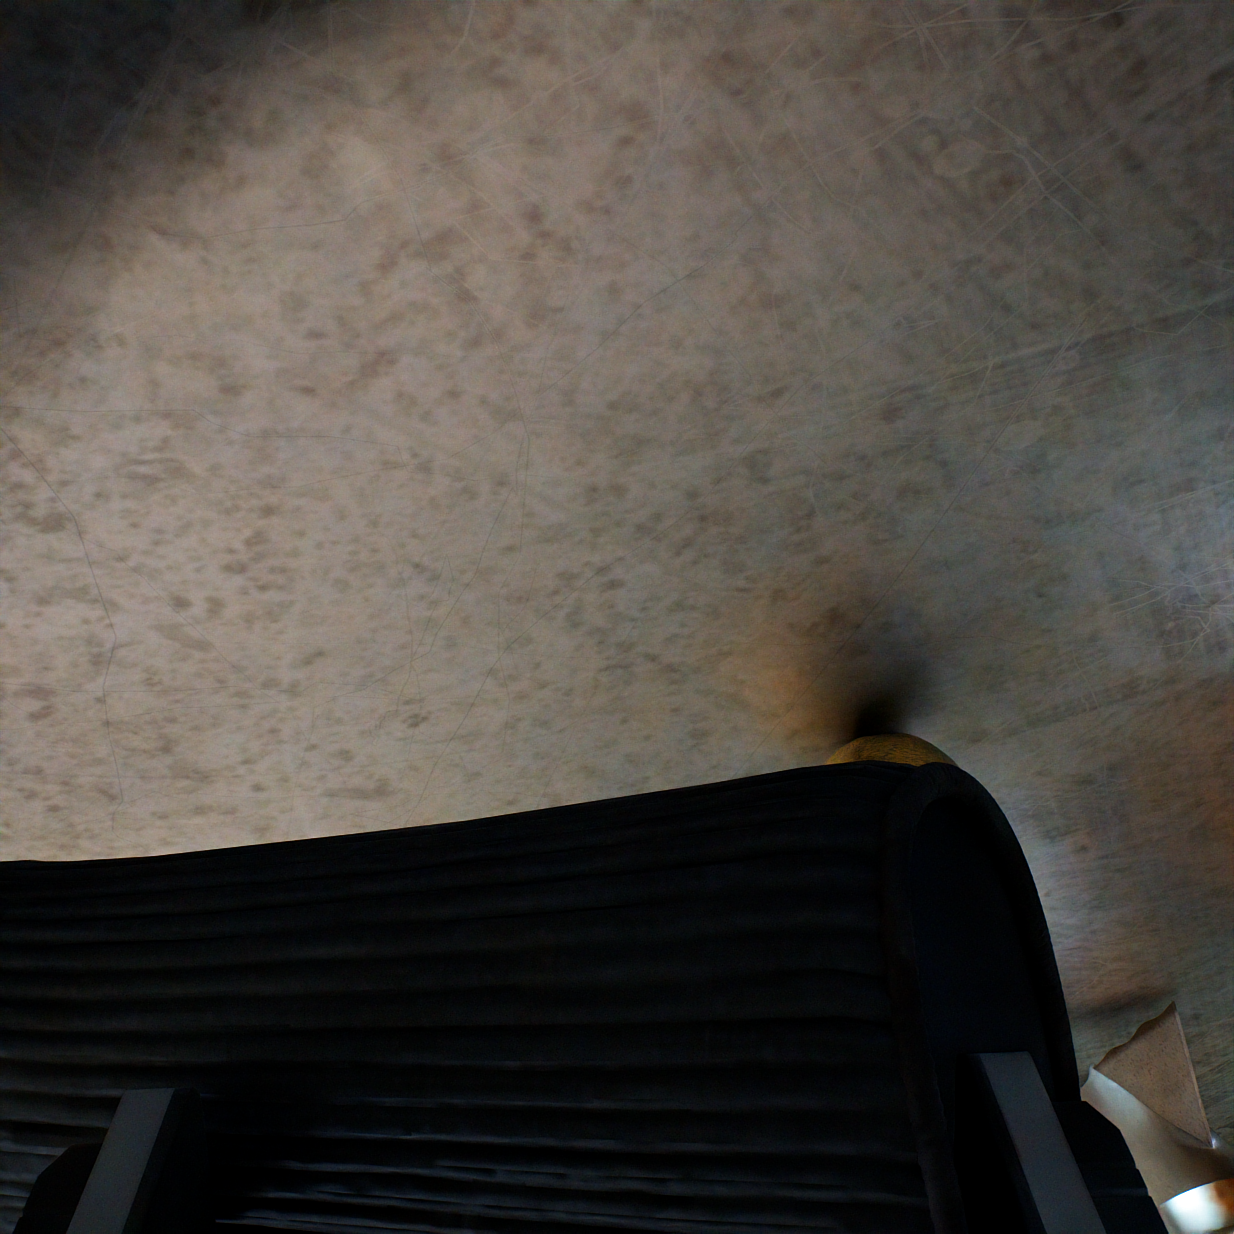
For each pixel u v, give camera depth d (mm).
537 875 185
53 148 251
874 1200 163
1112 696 419
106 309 276
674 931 173
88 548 318
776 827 175
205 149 256
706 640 373
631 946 175
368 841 202
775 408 320
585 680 377
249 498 315
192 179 259
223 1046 192
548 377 304
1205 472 356
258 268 275
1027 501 354
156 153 255
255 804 393
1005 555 367
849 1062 163
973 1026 223
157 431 298
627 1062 172
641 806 188
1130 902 510
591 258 284
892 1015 163
